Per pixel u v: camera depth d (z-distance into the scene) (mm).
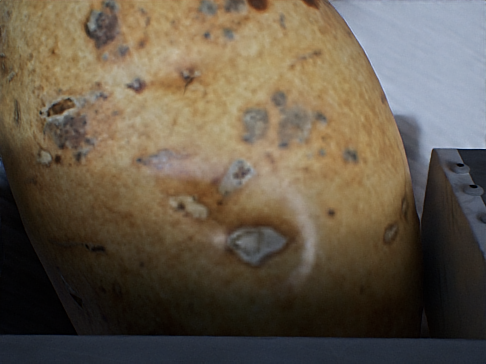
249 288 124
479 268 119
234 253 125
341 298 127
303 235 124
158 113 123
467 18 169
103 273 129
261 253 126
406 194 138
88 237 128
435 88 171
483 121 172
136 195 125
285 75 125
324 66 128
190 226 124
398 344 83
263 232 125
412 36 169
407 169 140
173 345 82
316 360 81
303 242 124
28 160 132
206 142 123
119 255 127
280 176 123
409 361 81
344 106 129
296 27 127
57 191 129
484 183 134
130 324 129
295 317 125
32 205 135
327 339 83
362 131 130
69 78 125
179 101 123
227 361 80
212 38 124
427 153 172
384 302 131
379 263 130
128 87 124
